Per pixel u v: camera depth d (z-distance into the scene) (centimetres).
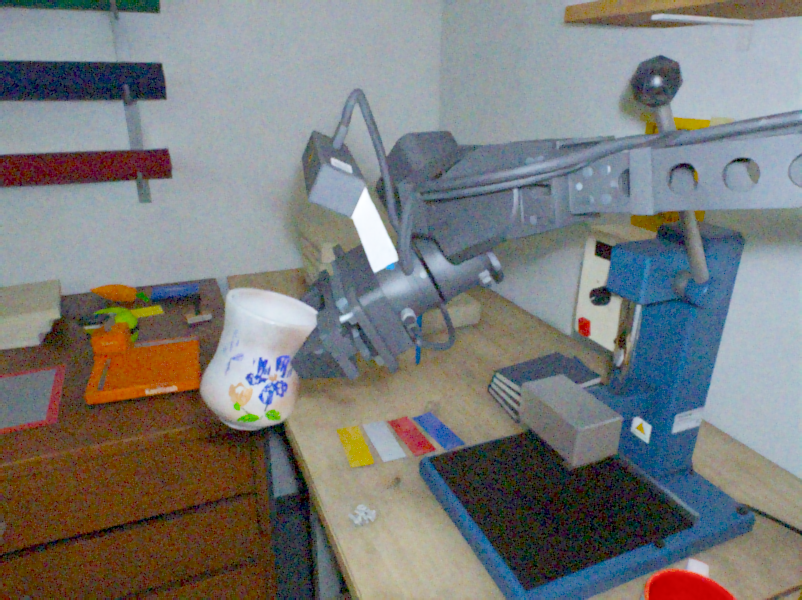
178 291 140.9
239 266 158.9
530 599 56.6
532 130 126.5
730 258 63.4
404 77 158.6
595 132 108.6
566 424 63.0
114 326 106.6
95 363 103.0
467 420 91.7
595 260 77.4
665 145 31.3
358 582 62.0
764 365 83.2
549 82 119.0
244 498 100.3
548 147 32.1
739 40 78.2
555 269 125.6
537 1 119.0
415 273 42.2
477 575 63.0
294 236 162.1
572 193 33.3
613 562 61.1
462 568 63.9
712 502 69.9
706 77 85.5
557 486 71.6
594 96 107.6
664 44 91.6
